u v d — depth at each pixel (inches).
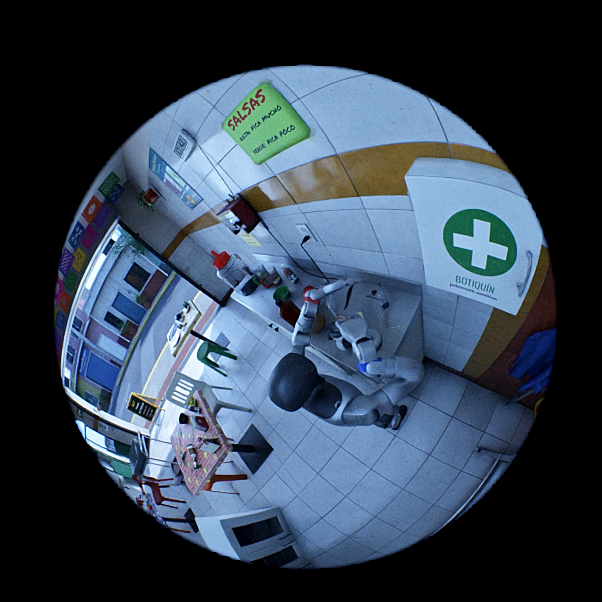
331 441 57.85
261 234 48.03
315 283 45.09
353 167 17.31
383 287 34.86
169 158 30.89
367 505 39.46
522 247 7.37
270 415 75.11
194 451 45.64
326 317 38.47
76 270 52.92
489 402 36.74
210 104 13.13
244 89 10.34
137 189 73.03
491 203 7.39
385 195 18.52
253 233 50.25
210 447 41.71
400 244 23.94
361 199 21.17
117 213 63.81
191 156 27.82
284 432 67.99
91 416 74.39
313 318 29.97
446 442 39.12
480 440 32.71
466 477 28.56
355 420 19.26
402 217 19.74
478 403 38.99
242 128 17.48
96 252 63.48
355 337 22.29
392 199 18.34
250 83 9.25
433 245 14.93
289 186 26.00
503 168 5.73
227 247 79.05
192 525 53.96
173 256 107.47
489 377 34.14
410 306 30.14
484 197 7.52
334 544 33.04
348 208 23.96
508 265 9.77
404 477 39.88
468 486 25.98
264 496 55.48
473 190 7.82
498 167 6.19
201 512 59.41
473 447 32.99
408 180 11.03
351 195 21.49
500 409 33.11
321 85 8.48
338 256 36.92
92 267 69.68
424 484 35.23
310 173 21.49
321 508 44.83
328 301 30.33
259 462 65.04
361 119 11.09
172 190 50.23
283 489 54.59
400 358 20.37
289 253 49.09
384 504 37.25
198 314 91.87
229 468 69.65
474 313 23.77
